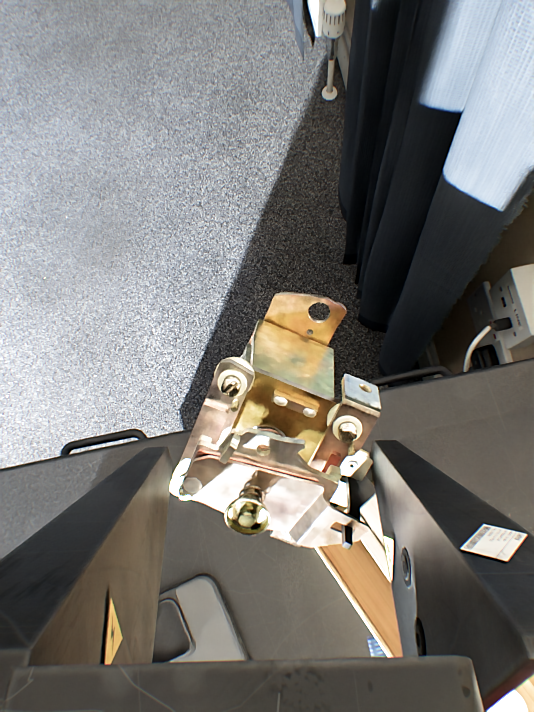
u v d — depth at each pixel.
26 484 0.451
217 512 0.435
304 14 1.526
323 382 0.175
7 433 1.348
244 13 1.541
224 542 0.430
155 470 0.146
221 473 0.151
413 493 0.119
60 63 1.552
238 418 0.165
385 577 0.360
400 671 0.063
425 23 0.508
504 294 0.714
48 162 1.491
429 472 0.133
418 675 0.062
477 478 0.426
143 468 0.143
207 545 0.431
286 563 0.424
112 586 0.104
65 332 1.389
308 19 1.522
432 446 0.434
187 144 1.472
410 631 0.126
